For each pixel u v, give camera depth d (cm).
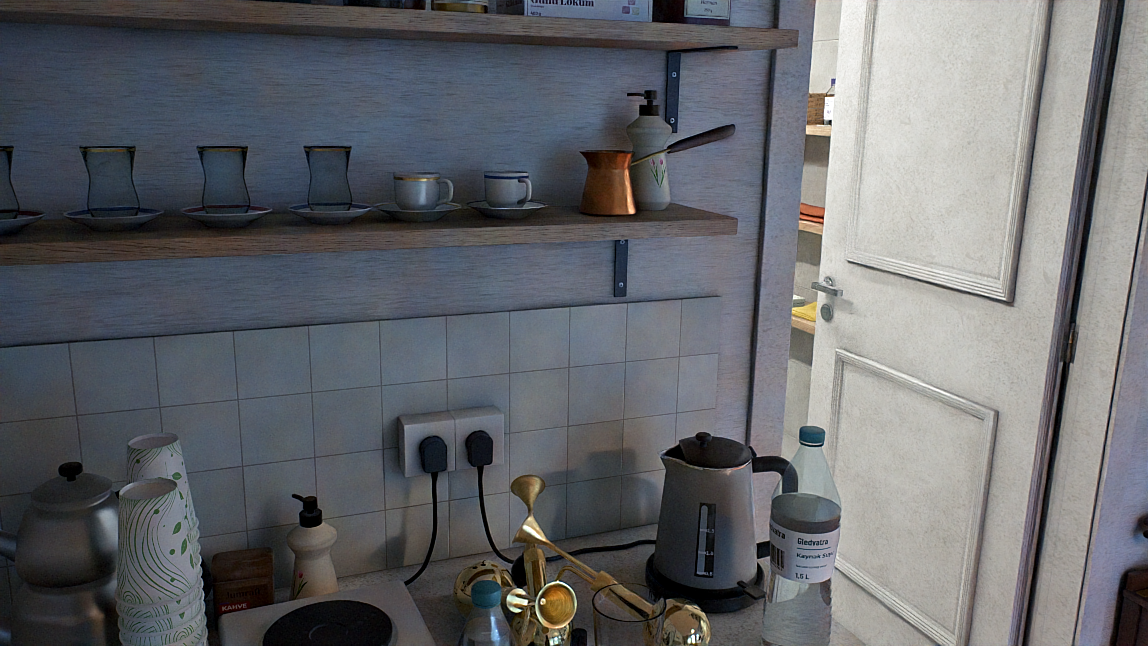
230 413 130.5
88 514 110.3
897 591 263.6
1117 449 203.9
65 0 96.1
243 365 129.7
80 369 122.0
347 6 106.4
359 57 127.5
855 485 277.4
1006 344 221.9
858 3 261.7
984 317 227.5
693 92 147.7
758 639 128.3
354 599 124.4
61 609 109.6
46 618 109.1
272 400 132.3
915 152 244.7
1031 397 216.3
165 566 92.4
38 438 122.0
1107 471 204.4
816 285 278.7
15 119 114.1
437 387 141.3
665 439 159.1
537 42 129.2
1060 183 205.0
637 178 138.2
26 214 110.3
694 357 157.5
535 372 146.9
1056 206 206.4
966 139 228.3
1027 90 210.0
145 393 125.7
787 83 152.1
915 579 256.3
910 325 251.5
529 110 138.2
